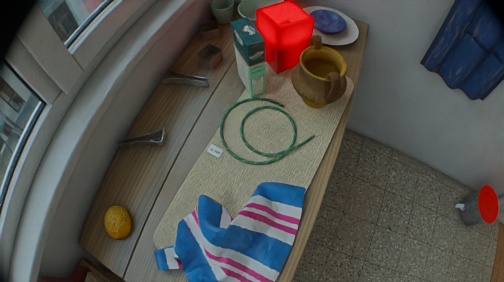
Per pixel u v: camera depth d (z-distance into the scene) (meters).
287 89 0.619
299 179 0.543
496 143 0.854
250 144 0.571
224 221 0.476
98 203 0.534
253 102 0.608
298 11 0.530
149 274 0.483
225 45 0.684
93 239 0.505
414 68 0.833
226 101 0.616
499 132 0.788
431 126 1.064
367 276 1.165
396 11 0.651
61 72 0.351
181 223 0.503
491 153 0.932
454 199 1.280
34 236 0.337
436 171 1.343
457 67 0.644
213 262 0.452
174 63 0.667
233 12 0.692
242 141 0.574
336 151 0.569
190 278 0.451
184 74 0.651
